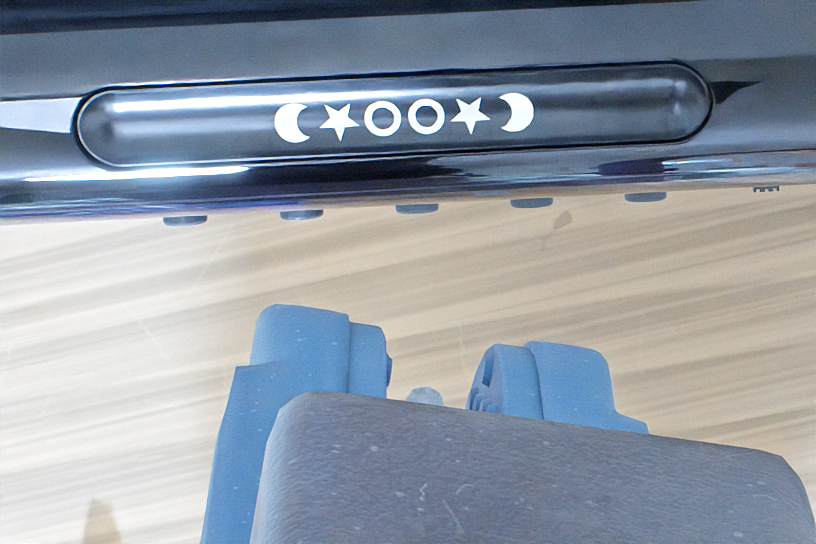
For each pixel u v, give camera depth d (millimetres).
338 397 119
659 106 274
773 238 378
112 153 269
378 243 372
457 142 272
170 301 374
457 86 270
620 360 386
